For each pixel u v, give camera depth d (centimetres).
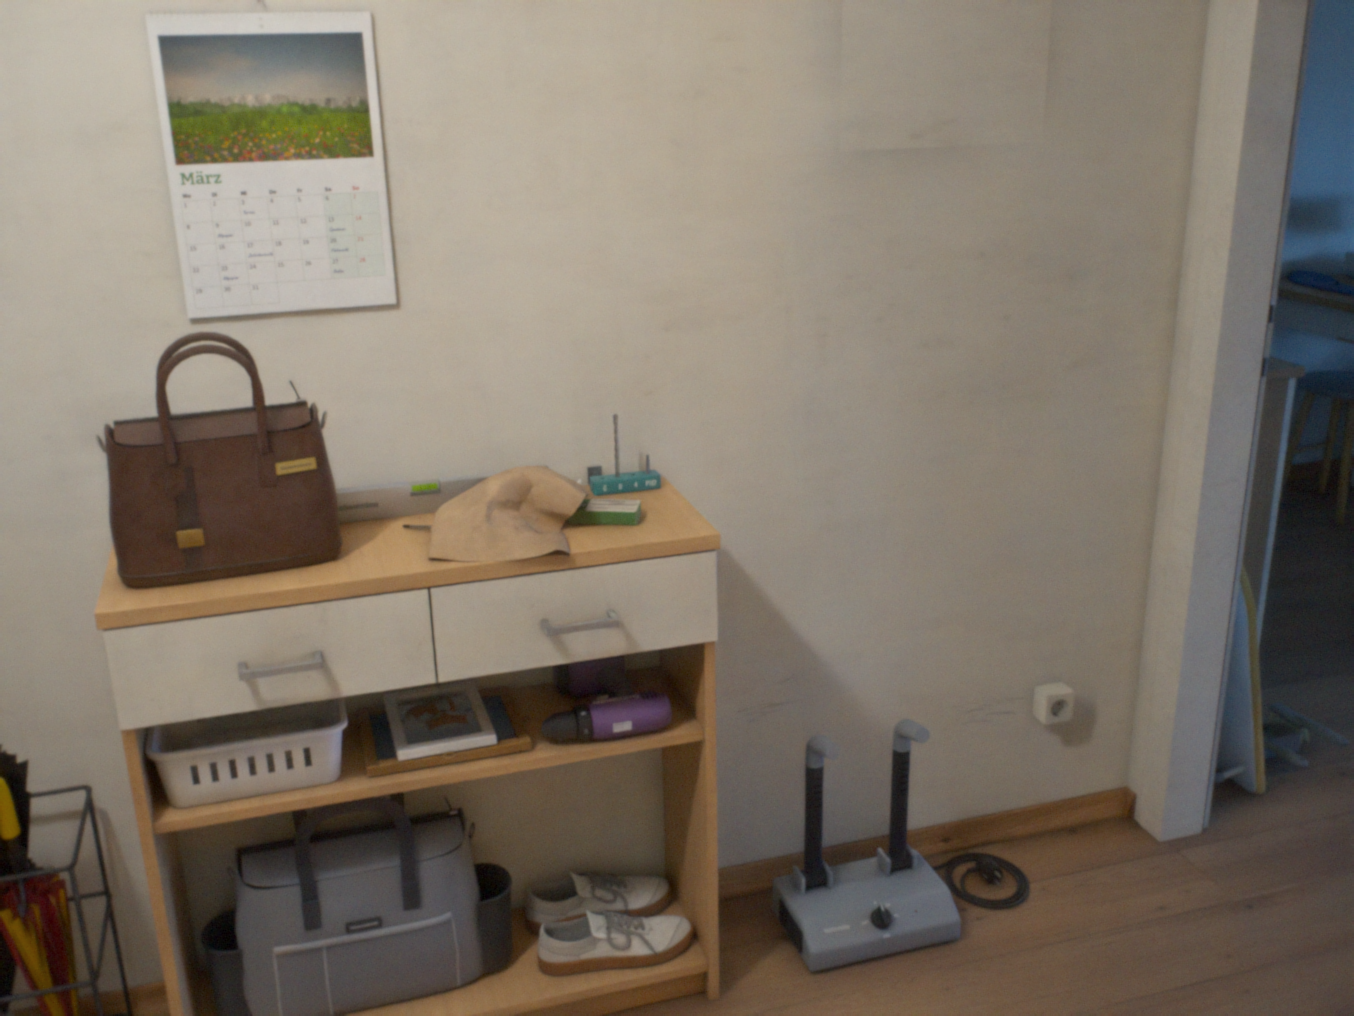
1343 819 276.2
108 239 187.9
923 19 213.8
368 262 198.6
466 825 214.8
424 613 187.9
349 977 210.9
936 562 247.1
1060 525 253.0
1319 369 475.1
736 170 212.3
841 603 243.6
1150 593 263.6
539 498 196.9
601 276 211.0
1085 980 230.5
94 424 195.0
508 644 193.3
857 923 235.5
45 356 190.1
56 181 183.6
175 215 188.6
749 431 227.2
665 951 224.2
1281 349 467.3
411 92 193.9
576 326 212.3
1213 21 227.9
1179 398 248.1
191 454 177.7
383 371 205.3
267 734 200.7
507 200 202.9
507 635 192.8
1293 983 228.9
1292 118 225.8
